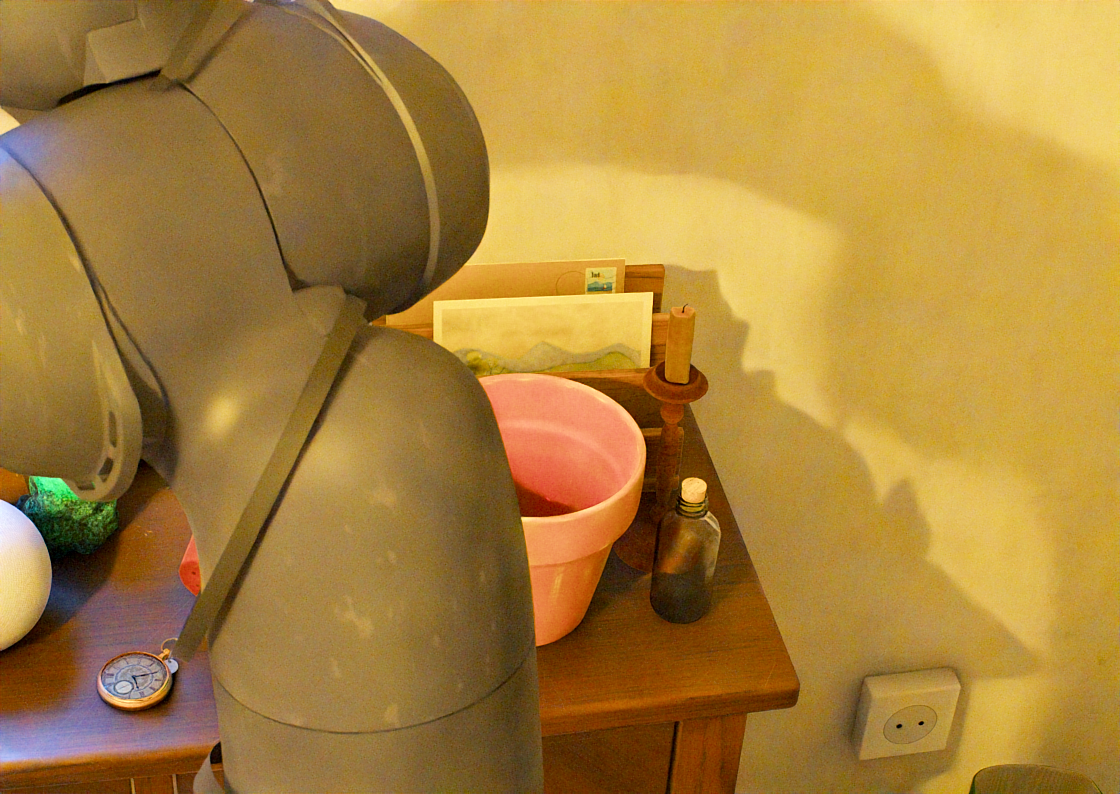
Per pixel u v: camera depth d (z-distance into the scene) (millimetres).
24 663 1298
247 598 664
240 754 704
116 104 676
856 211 1574
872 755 1917
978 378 1699
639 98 1478
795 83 1495
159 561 1378
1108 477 1799
